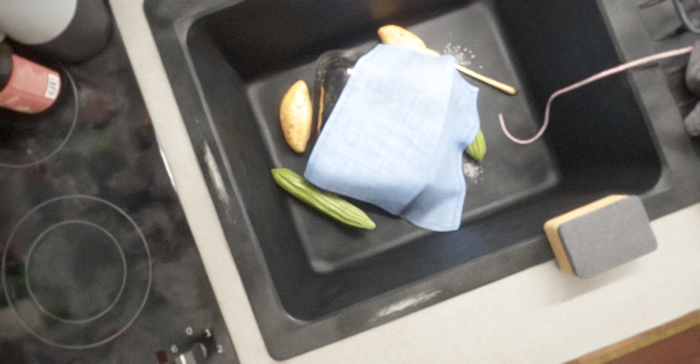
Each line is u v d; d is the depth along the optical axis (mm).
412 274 405
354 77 482
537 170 566
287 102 518
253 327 378
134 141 380
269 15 428
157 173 379
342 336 372
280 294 386
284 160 567
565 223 344
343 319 372
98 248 376
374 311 373
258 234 389
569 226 343
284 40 496
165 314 374
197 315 374
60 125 380
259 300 373
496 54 572
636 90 381
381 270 471
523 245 375
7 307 374
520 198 561
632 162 418
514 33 546
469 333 378
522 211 502
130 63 382
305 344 372
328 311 384
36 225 377
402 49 523
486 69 571
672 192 376
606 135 442
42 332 374
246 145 470
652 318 378
